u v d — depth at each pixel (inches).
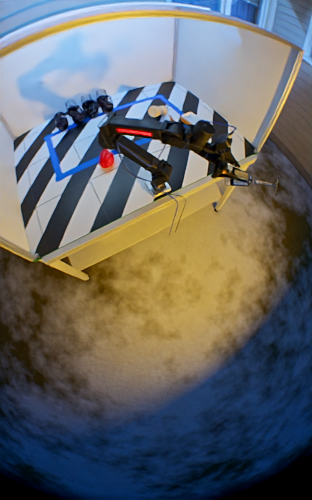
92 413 38.30
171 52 43.68
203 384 43.53
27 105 39.05
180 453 25.62
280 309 52.51
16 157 41.32
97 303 57.54
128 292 59.04
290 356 42.59
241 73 30.63
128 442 30.82
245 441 23.25
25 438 23.75
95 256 54.58
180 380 45.08
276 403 32.14
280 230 65.75
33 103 39.65
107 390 43.71
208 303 56.44
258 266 60.45
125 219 33.52
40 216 34.05
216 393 41.02
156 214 59.65
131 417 37.99
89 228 32.84
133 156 28.63
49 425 32.21
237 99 36.91
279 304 53.42
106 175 37.37
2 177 30.49
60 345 50.74
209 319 54.10
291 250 61.84
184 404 40.09
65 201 35.22
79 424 34.79
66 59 33.77
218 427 31.98
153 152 39.58
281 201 71.35
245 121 38.82
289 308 52.04
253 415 31.83
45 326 53.43
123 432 33.90
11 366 44.35
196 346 50.38
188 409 38.78
